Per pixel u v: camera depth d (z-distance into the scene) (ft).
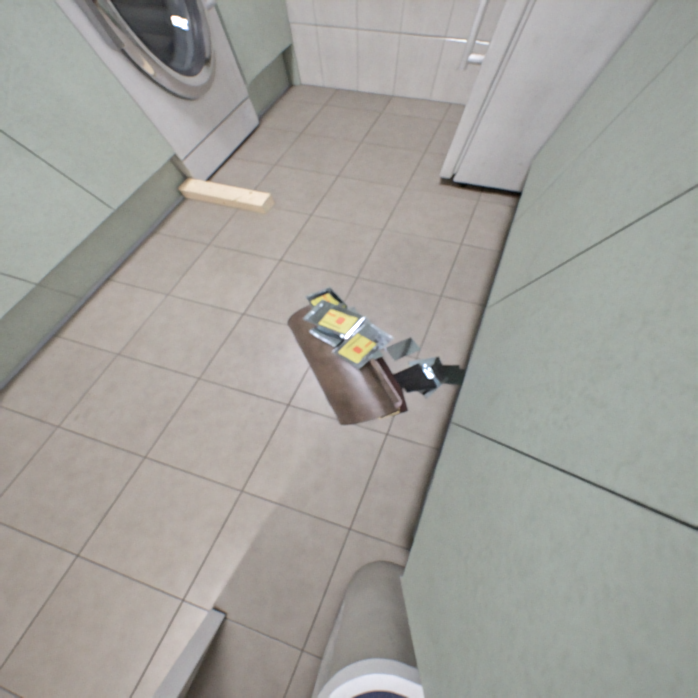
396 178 3.000
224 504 1.826
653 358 0.589
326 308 1.257
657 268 0.679
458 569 0.907
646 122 0.993
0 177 1.617
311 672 1.500
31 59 1.539
